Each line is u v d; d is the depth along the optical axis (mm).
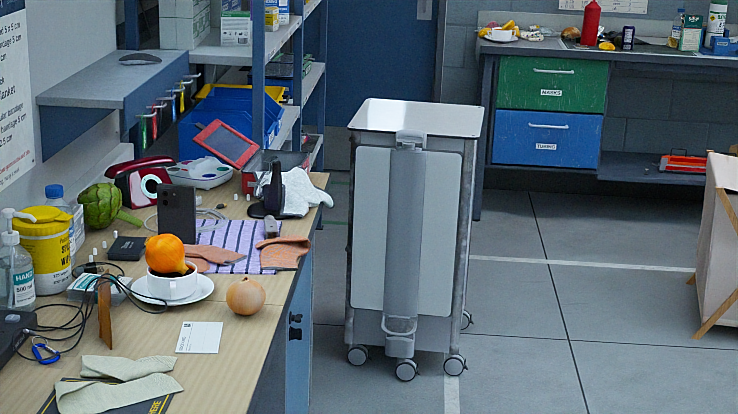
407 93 5613
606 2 5224
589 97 4834
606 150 5485
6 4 2008
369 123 3353
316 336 3791
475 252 4678
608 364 3662
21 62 2103
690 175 5064
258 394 1710
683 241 4925
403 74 5580
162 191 2247
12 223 1960
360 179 3246
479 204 5056
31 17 2152
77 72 2452
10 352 1733
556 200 5459
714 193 3758
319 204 2597
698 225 5160
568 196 5534
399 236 3270
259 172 2603
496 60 4827
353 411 3283
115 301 1961
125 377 1678
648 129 5432
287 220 2471
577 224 5102
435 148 3280
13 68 2064
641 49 4847
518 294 4237
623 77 5353
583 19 4859
